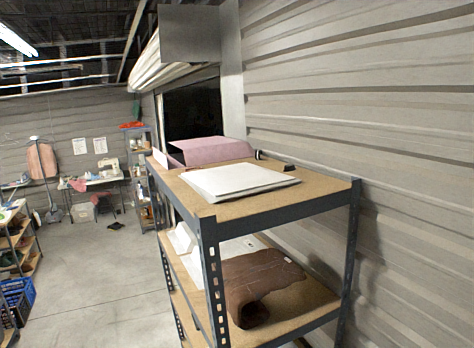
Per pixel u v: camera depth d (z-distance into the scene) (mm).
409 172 606
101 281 2995
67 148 4876
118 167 5085
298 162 1007
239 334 731
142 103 4980
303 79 903
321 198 670
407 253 629
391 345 694
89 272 3169
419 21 514
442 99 515
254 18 1102
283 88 1015
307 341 1154
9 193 4490
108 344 2077
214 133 7122
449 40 459
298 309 816
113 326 2295
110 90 5016
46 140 4396
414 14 511
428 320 580
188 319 1297
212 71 1661
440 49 479
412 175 597
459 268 506
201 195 726
